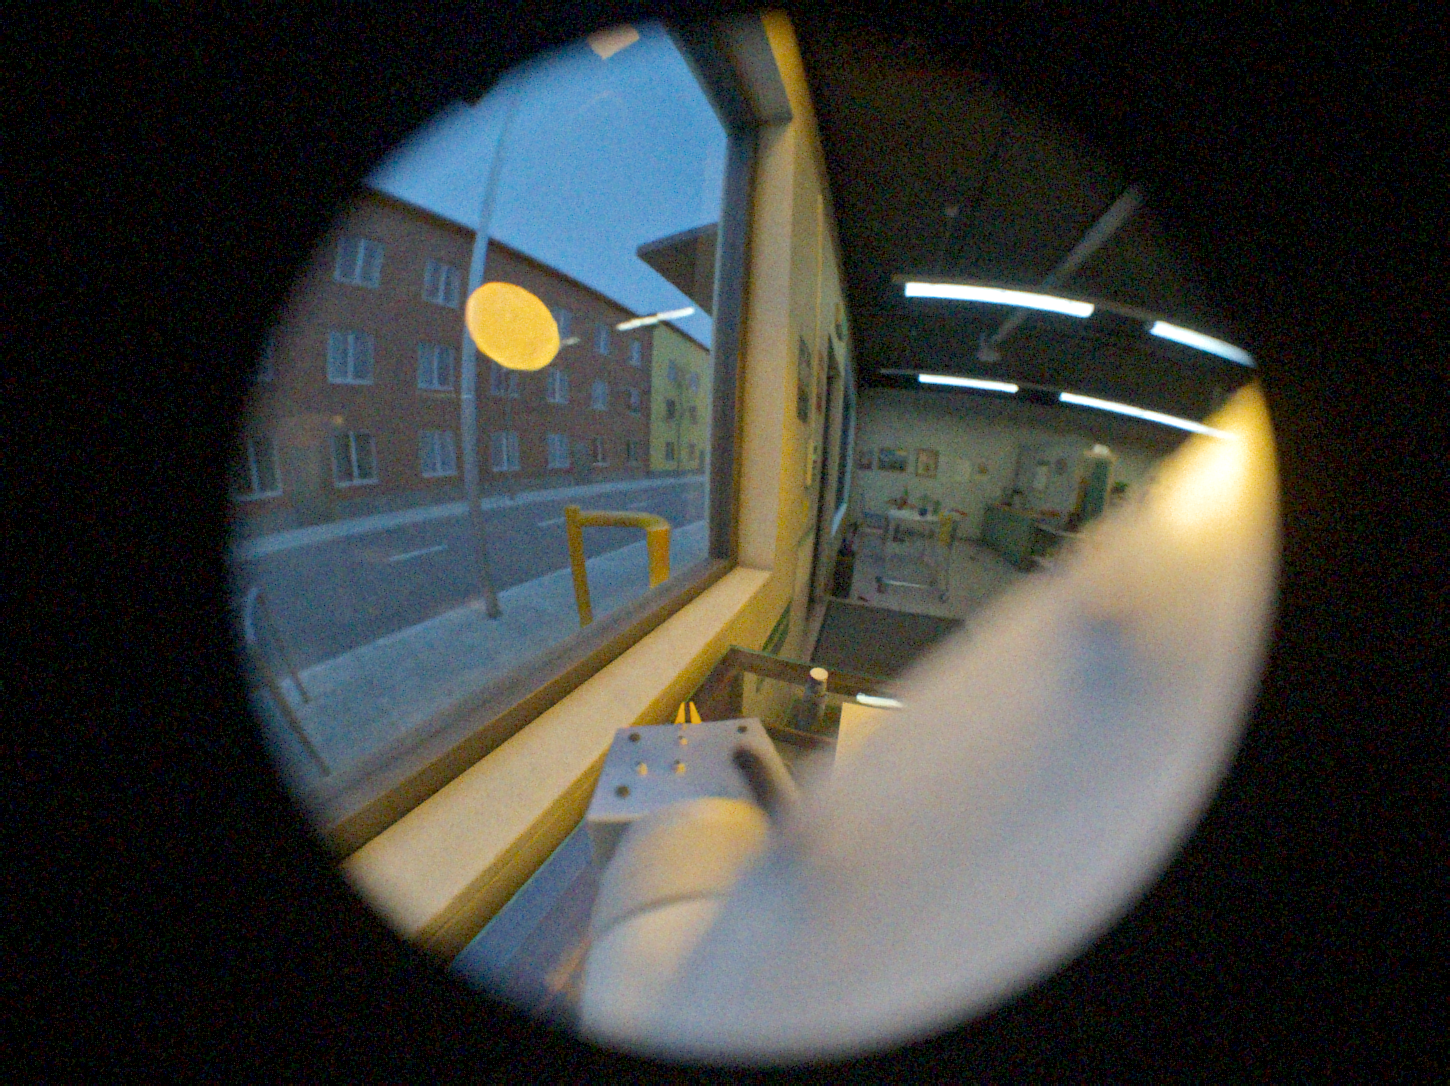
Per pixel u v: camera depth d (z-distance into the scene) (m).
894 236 2.029
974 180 1.234
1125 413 4.121
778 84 0.477
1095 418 4.424
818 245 1.082
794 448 1.056
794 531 1.232
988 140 0.912
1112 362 2.944
